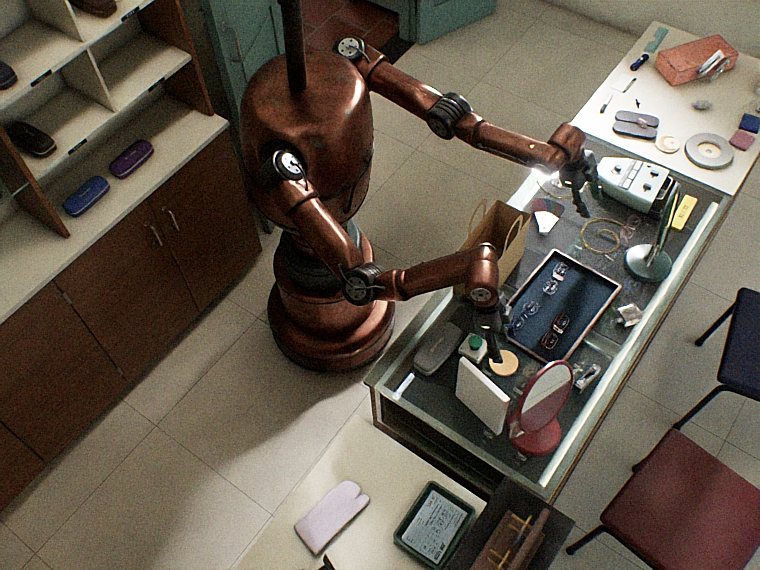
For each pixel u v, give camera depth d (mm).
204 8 2417
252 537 2644
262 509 2698
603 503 2649
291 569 1847
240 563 1861
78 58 2152
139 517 2706
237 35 2637
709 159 2327
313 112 2000
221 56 2570
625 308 2024
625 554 2547
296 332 2877
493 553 1466
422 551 1846
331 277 2605
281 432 2861
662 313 2298
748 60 2599
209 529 2668
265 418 2898
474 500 1919
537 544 1604
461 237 3349
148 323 2829
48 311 2360
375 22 4243
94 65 2126
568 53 4009
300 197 1935
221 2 2468
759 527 2150
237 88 2725
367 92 2097
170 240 2691
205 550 2627
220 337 3116
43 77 1999
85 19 2116
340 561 1851
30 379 2445
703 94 2514
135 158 2478
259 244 3212
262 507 2702
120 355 2783
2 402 2389
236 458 2812
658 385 2894
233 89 2694
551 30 4123
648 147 2391
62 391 2609
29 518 2723
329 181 2099
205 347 3092
